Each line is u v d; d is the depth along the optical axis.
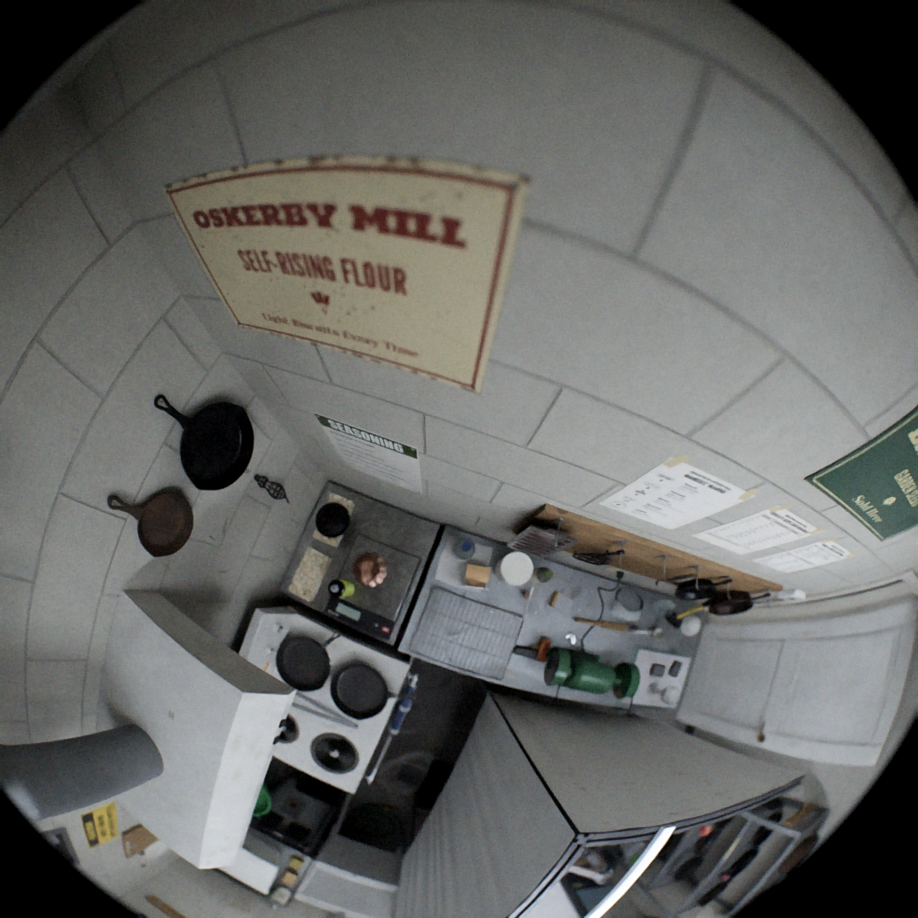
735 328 0.215
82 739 0.208
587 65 0.089
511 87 0.125
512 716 0.986
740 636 1.526
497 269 0.288
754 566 0.649
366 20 0.081
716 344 0.243
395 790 1.582
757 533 0.498
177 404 0.606
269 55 0.103
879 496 0.192
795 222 0.097
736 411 0.296
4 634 0.157
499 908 0.216
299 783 1.349
